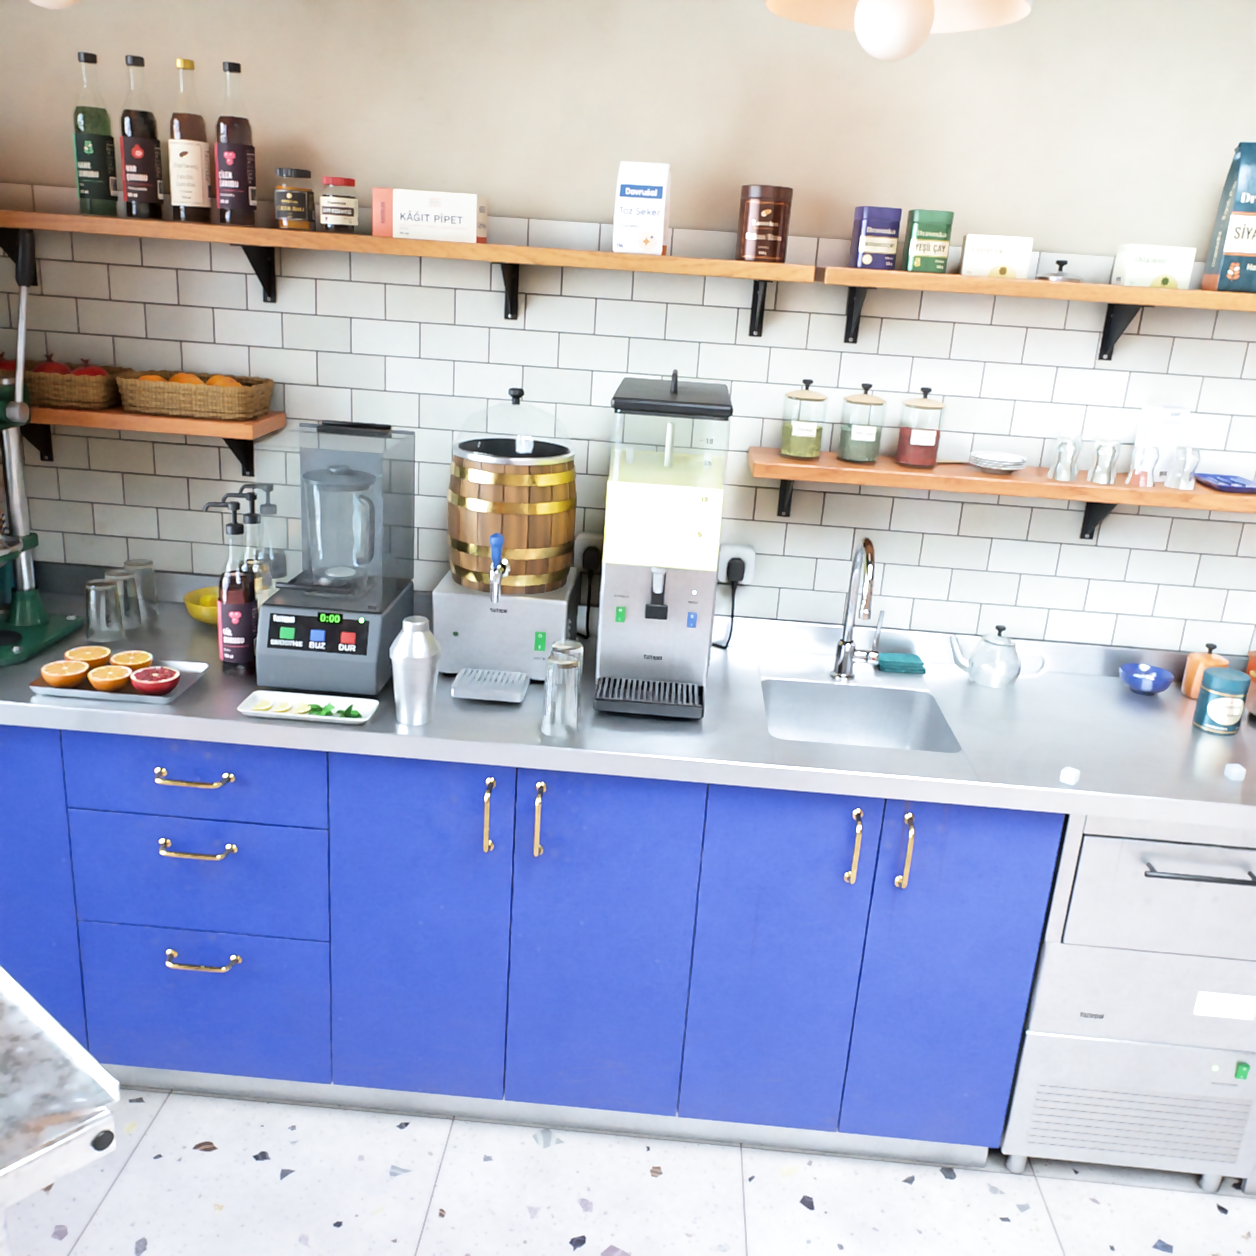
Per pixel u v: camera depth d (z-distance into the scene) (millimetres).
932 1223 2250
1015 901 2144
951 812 2098
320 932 2254
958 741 2210
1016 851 2113
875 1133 2317
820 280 2294
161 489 2640
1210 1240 2257
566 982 2254
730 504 2572
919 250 2254
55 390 2455
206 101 2394
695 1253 2146
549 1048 2303
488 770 2128
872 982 2213
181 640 2469
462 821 2162
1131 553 2552
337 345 2519
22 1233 2097
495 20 2316
